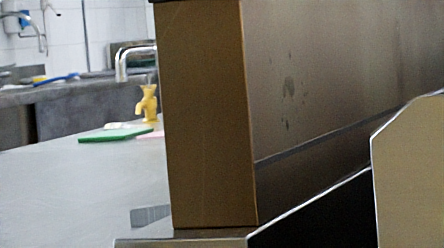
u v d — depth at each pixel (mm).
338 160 1229
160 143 2208
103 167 1872
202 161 1004
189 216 1013
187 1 996
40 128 5250
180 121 1008
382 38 1440
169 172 1015
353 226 1254
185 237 974
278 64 1064
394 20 1505
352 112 1291
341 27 1269
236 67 987
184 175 1011
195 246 969
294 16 1116
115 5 7705
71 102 5524
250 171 991
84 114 5637
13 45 6502
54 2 6955
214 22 990
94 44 7399
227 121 994
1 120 5385
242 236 956
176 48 1003
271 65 1046
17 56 6535
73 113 5536
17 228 1311
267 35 1041
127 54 2527
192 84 1001
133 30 7937
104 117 5829
